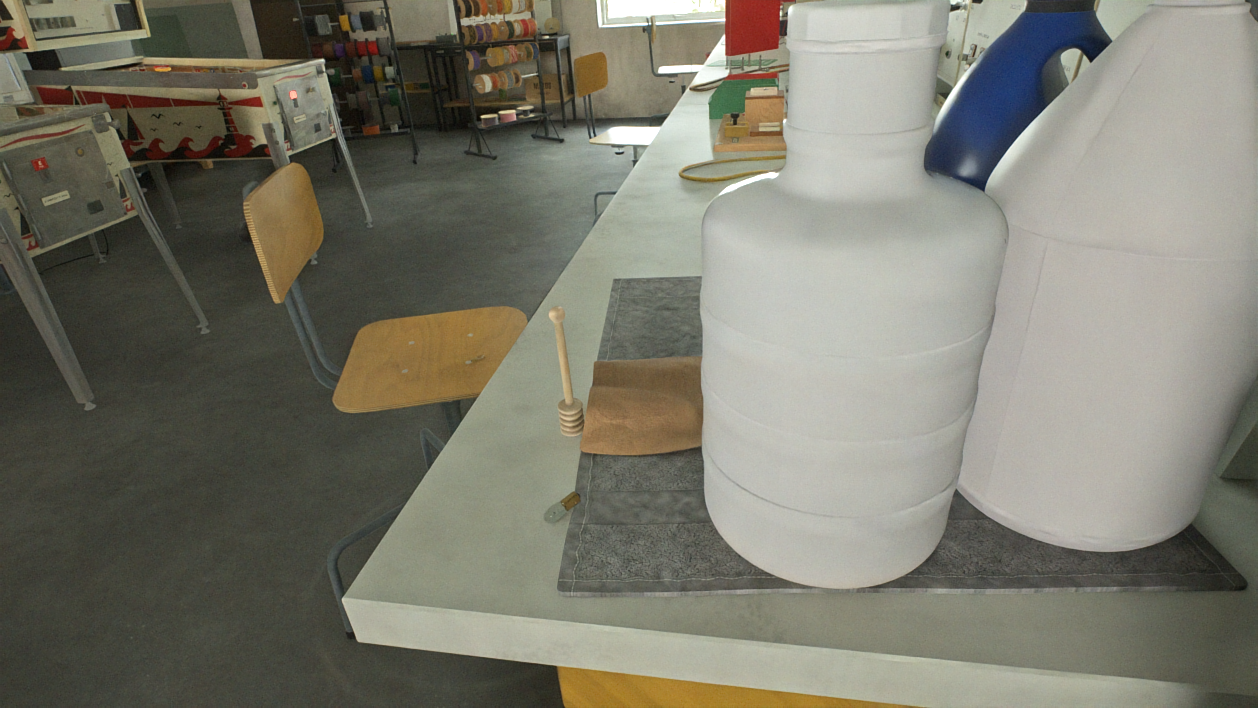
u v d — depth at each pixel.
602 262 0.886
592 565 0.425
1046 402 0.371
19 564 1.763
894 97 0.298
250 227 1.033
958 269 0.297
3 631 1.571
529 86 6.418
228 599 1.619
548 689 1.365
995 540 0.423
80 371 2.393
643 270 0.853
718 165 1.286
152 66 3.812
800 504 0.363
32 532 1.870
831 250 0.297
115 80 3.324
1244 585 0.381
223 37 6.792
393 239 3.898
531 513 0.476
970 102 0.477
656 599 0.404
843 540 0.367
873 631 0.376
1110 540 0.389
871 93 0.297
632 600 0.405
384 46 5.219
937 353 0.314
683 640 0.382
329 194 4.873
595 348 0.682
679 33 6.328
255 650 1.487
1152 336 0.329
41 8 3.285
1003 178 0.371
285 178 1.242
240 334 2.911
